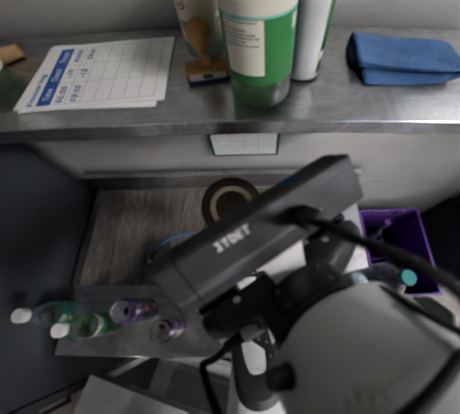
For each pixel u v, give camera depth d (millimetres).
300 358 95
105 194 864
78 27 368
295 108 292
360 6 351
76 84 312
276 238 122
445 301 1492
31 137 295
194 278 112
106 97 300
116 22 365
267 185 874
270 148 668
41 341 647
